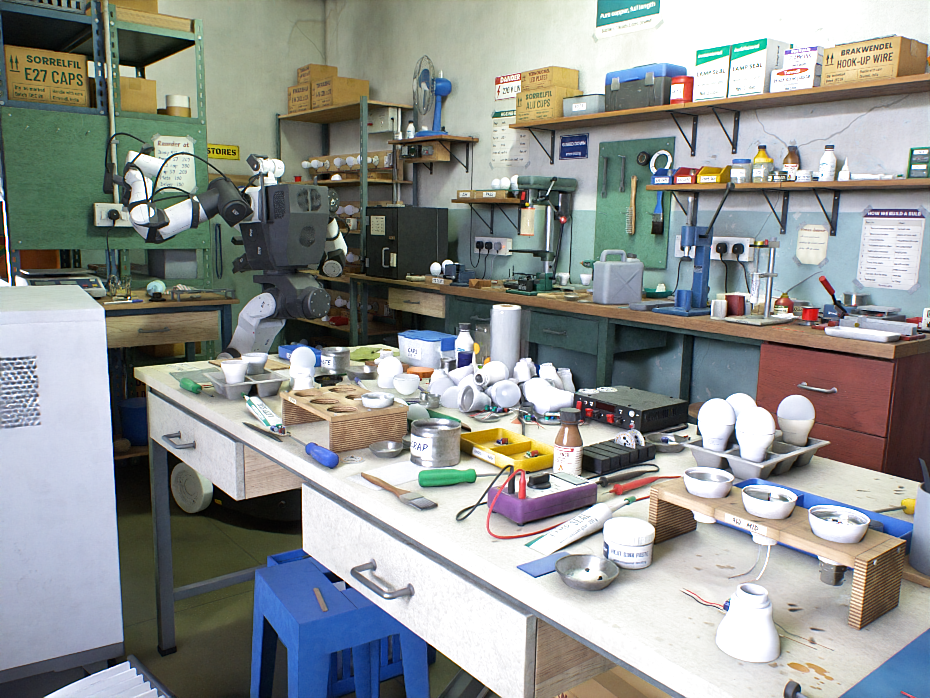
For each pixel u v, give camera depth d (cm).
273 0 548.3
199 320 312.7
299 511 284.5
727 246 325.1
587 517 97.4
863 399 230.7
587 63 381.5
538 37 405.9
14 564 172.2
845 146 288.3
